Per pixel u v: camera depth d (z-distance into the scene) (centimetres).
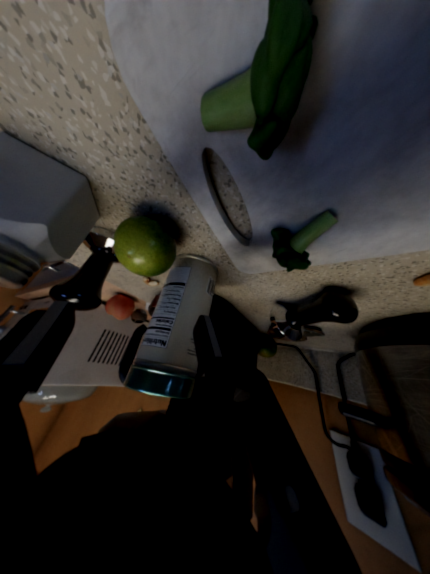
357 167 10.3
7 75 11.4
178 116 9.8
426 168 10.1
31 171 13.5
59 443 88.5
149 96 9.5
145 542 5.1
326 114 8.8
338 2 7.1
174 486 5.9
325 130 9.2
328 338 38.2
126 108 10.8
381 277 18.7
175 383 15.3
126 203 16.4
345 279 19.9
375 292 21.1
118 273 30.4
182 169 11.8
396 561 34.0
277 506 7.1
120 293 56.5
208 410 7.2
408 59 7.7
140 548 5.1
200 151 10.8
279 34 5.6
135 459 6.0
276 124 7.1
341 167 10.3
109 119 11.5
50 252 14.0
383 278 18.8
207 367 10.7
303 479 7.3
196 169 11.6
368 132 9.2
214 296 30.9
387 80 8.1
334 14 7.2
